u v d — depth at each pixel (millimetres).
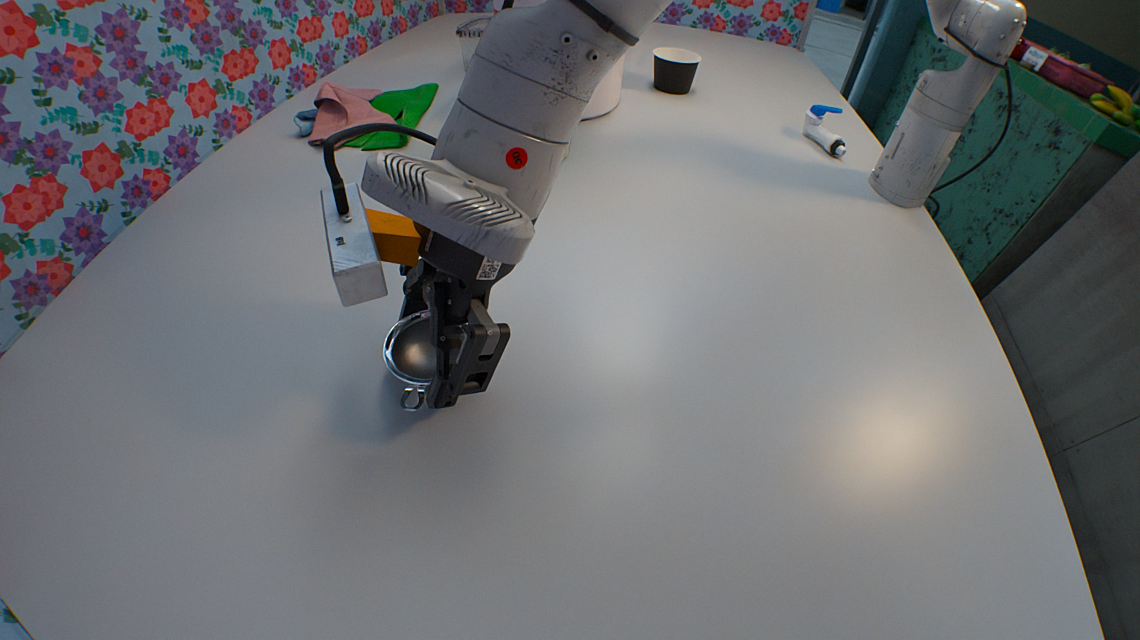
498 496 268
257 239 449
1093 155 680
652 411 313
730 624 208
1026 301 847
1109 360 566
